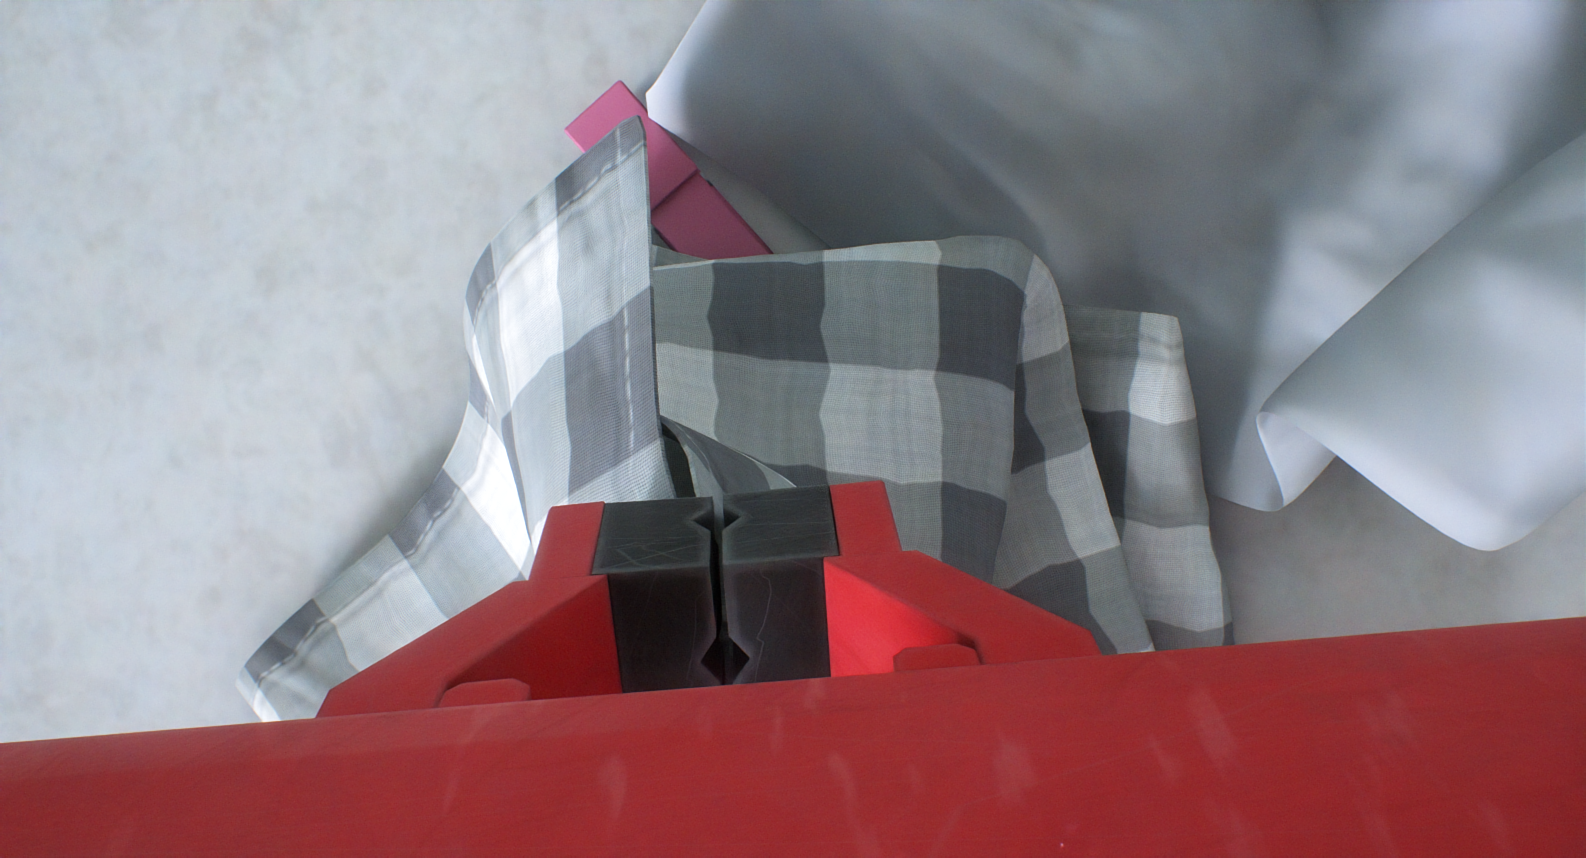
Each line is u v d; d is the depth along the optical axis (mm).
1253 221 229
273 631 248
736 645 119
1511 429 141
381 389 248
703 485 127
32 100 255
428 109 248
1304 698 71
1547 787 64
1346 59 225
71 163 254
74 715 251
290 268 250
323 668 234
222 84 252
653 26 245
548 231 159
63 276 254
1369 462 147
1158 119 212
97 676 251
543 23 247
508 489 221
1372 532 231
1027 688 74
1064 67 207
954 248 209
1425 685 72
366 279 248
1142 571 224
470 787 69
